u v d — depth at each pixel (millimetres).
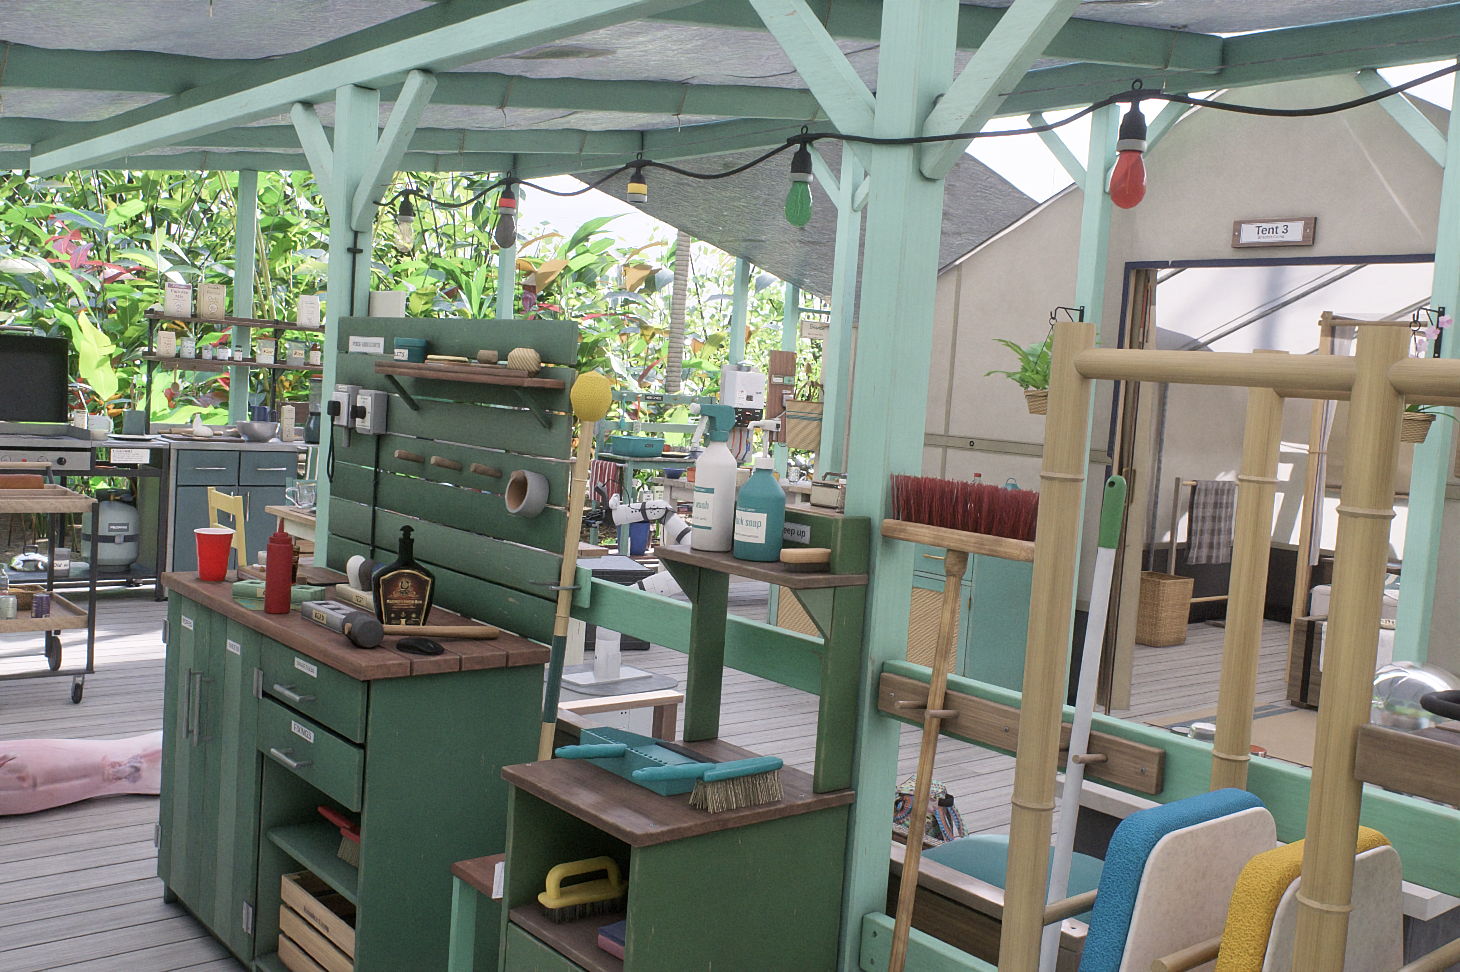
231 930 3084
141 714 5254
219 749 3148
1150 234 5849
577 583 2774
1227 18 4678
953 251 9052
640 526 9958
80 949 3196
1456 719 1146
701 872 1990
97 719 5142
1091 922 1386
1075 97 5919
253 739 2991
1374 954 1396
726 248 10571
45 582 7195
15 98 4974
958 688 2055
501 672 2778
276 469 7886
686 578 2348
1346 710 1144
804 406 7248
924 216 2134
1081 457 1368
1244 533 1633
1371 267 8146
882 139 2133
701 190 9164
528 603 2901
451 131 7487
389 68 3472
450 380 3166
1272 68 5231
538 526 2873
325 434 3734
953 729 2037
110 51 4518
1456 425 4897
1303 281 8128
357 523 3538
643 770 1947
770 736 5589
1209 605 9638
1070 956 1992
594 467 9939
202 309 7999
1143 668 7656
